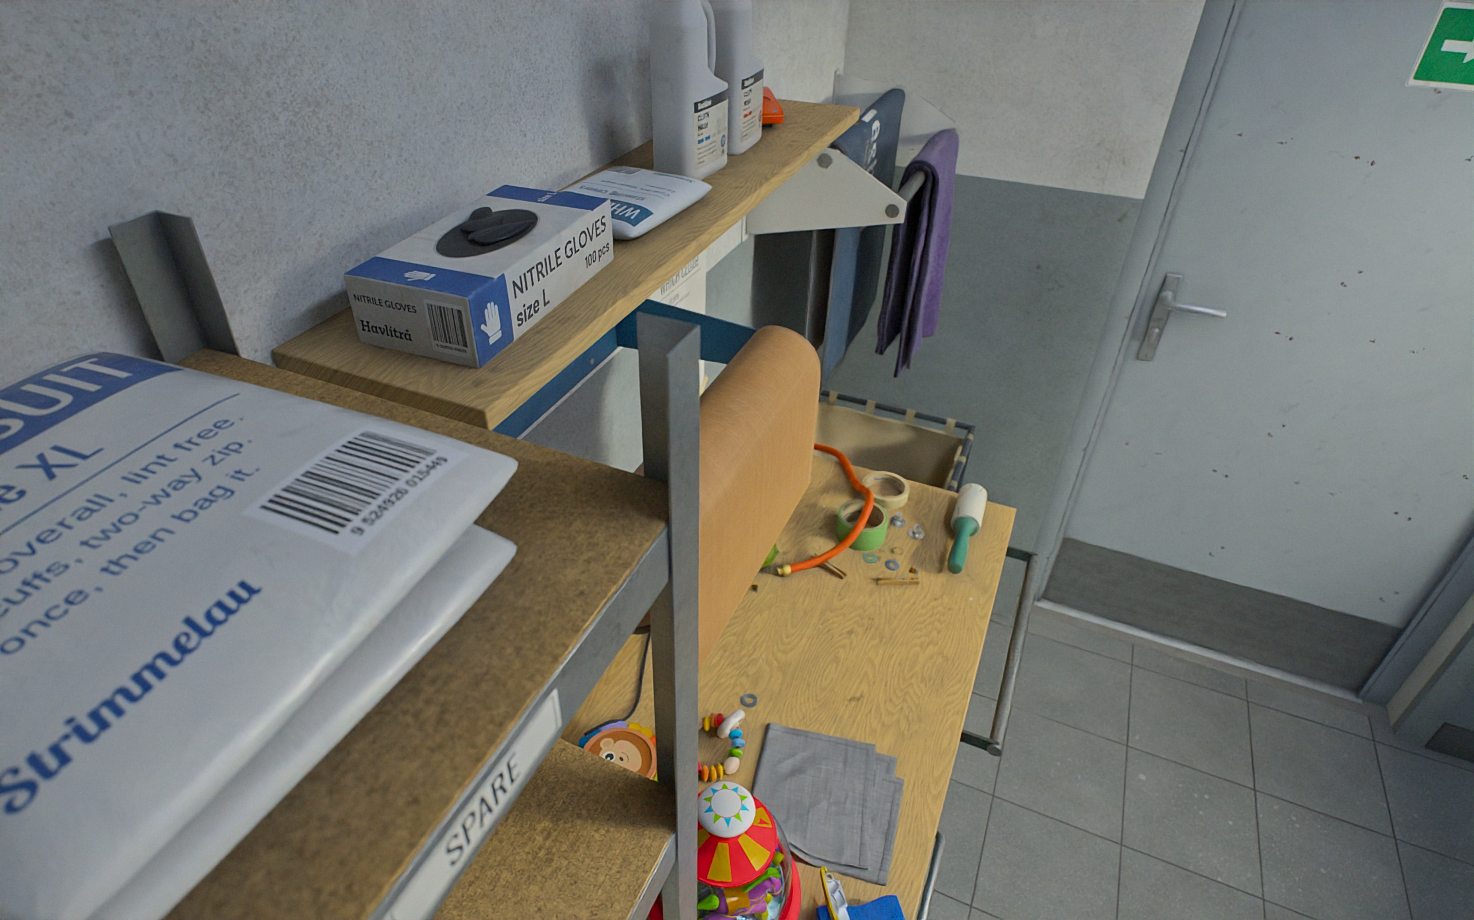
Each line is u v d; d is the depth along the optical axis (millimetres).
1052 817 2021
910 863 1041
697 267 1434
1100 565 2444
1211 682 2343
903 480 1636
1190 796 2061
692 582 496
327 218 702
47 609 307
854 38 1871
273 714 282
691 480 450
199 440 393
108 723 268
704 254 1448
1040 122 1796
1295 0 1589
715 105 996
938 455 2223
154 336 569
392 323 661
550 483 469
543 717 362
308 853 296
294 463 378
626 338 1216
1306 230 1779
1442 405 1839
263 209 645
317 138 673
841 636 1345
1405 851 1940
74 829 242
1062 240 1905
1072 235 1890
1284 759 2141
